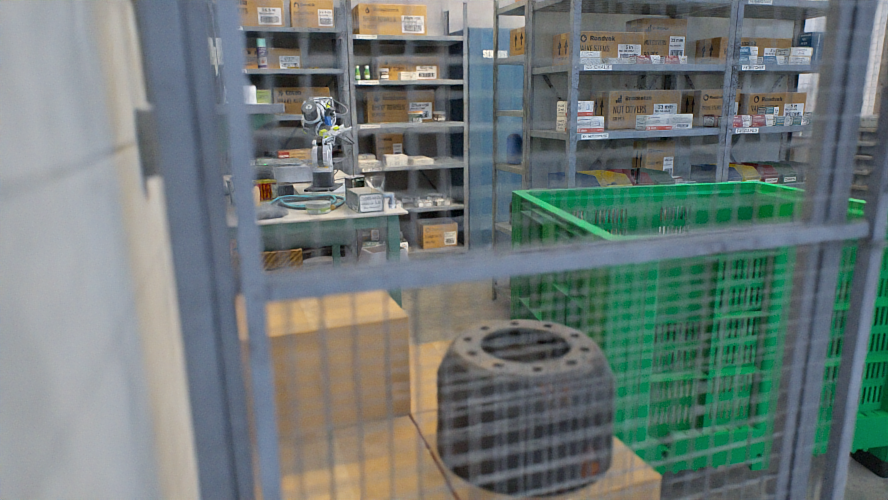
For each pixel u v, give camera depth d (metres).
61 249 0.523
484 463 1.344
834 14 1.133
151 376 0.903
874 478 2.061
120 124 0.844
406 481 1.391
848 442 1.314
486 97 4.738
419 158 4.831
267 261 3.672
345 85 4.379
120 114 0.851
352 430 1.612
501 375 1.323
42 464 0.433
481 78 4.691
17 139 0.443
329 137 2.374
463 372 1.377
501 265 0.960
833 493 1.338
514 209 2.612
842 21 1.073
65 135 0.568
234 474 0.946
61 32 0.587
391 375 1.647
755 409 1.922
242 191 0.802
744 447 1.931
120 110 0.854
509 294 3.761
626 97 3.187
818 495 1.978
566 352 1.653
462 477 1.392
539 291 2.461
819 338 1.283
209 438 0.911
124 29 0.950
